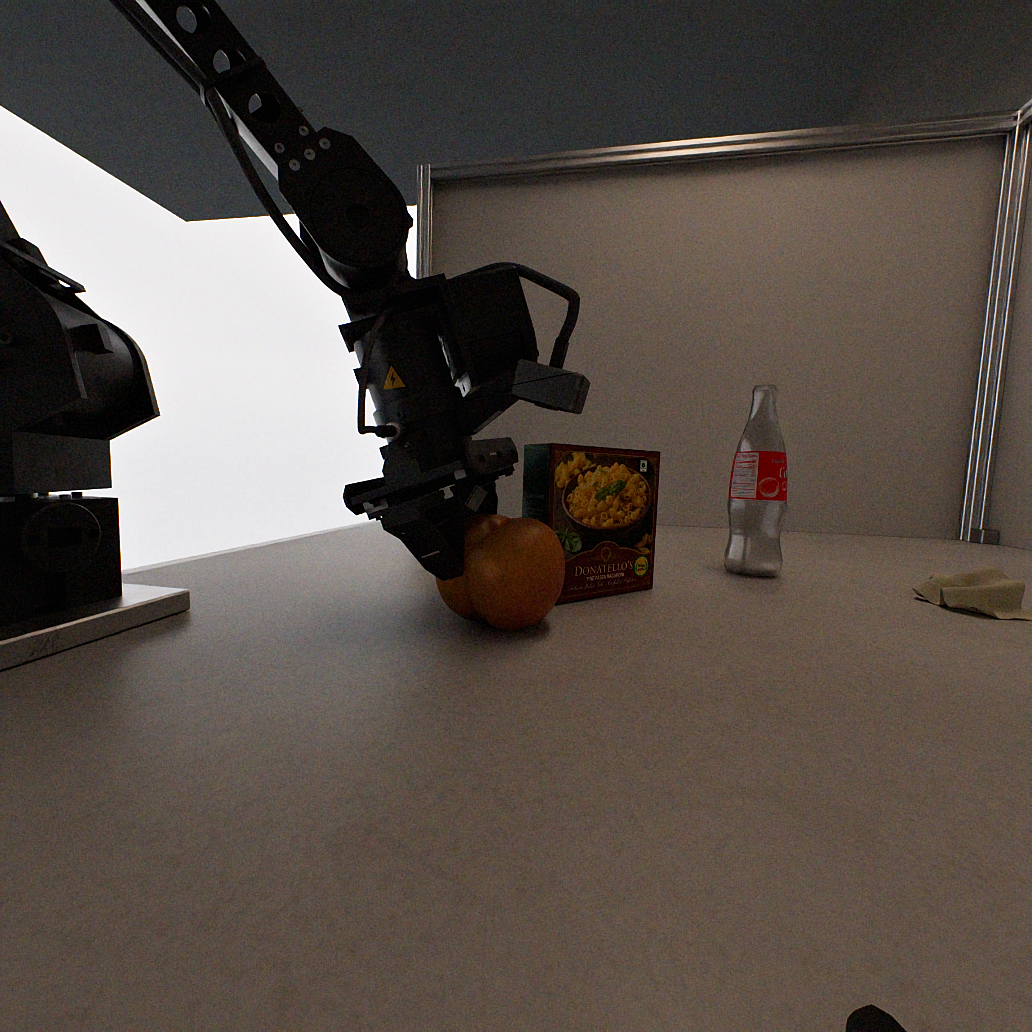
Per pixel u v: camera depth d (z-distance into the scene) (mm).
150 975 95
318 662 249
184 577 424
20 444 243
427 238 1045
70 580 277
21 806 140
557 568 296
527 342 307
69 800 143
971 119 846
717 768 169
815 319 943
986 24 1238
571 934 106
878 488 947
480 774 161
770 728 197
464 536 289
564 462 363
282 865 122
